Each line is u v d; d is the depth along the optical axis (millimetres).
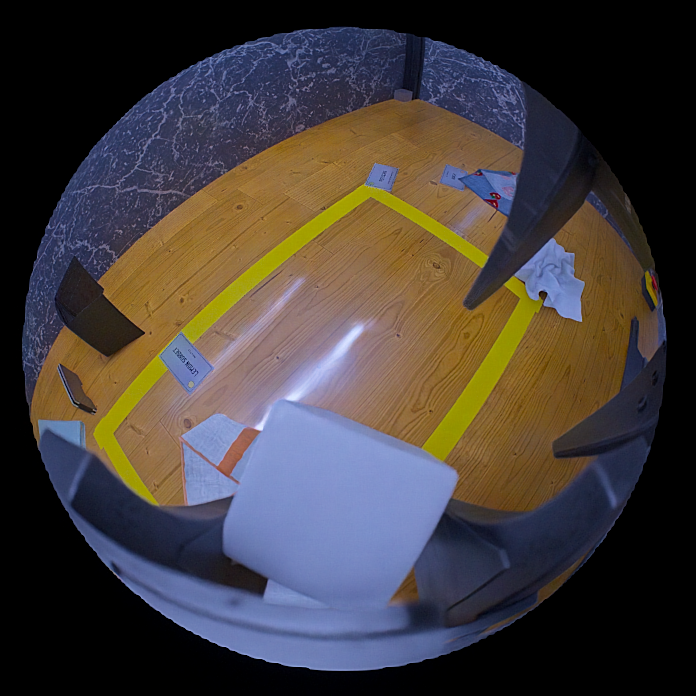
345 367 352
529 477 300
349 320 374
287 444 65
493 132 601
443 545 73
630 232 61
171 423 322
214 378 344
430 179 485
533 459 308
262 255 412
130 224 398
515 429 323
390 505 60
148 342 361
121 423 318
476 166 515
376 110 605
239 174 490
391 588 54
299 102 475
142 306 382
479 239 431
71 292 308
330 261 407
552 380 346
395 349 360
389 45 425
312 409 77
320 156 507
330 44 353
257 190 468
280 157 508
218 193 470
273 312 377
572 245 445
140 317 375
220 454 296
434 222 440
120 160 286
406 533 58
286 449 65
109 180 296
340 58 415
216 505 74
